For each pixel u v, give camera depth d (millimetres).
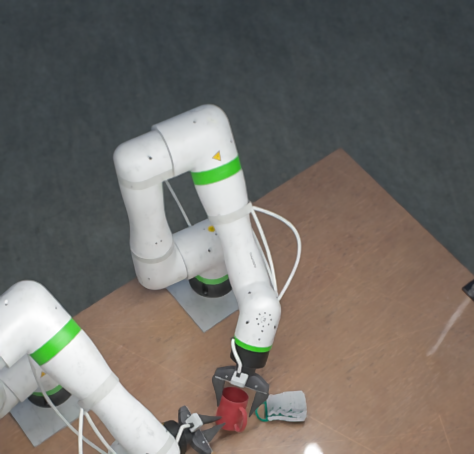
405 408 2041
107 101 3535
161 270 1907
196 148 1600
